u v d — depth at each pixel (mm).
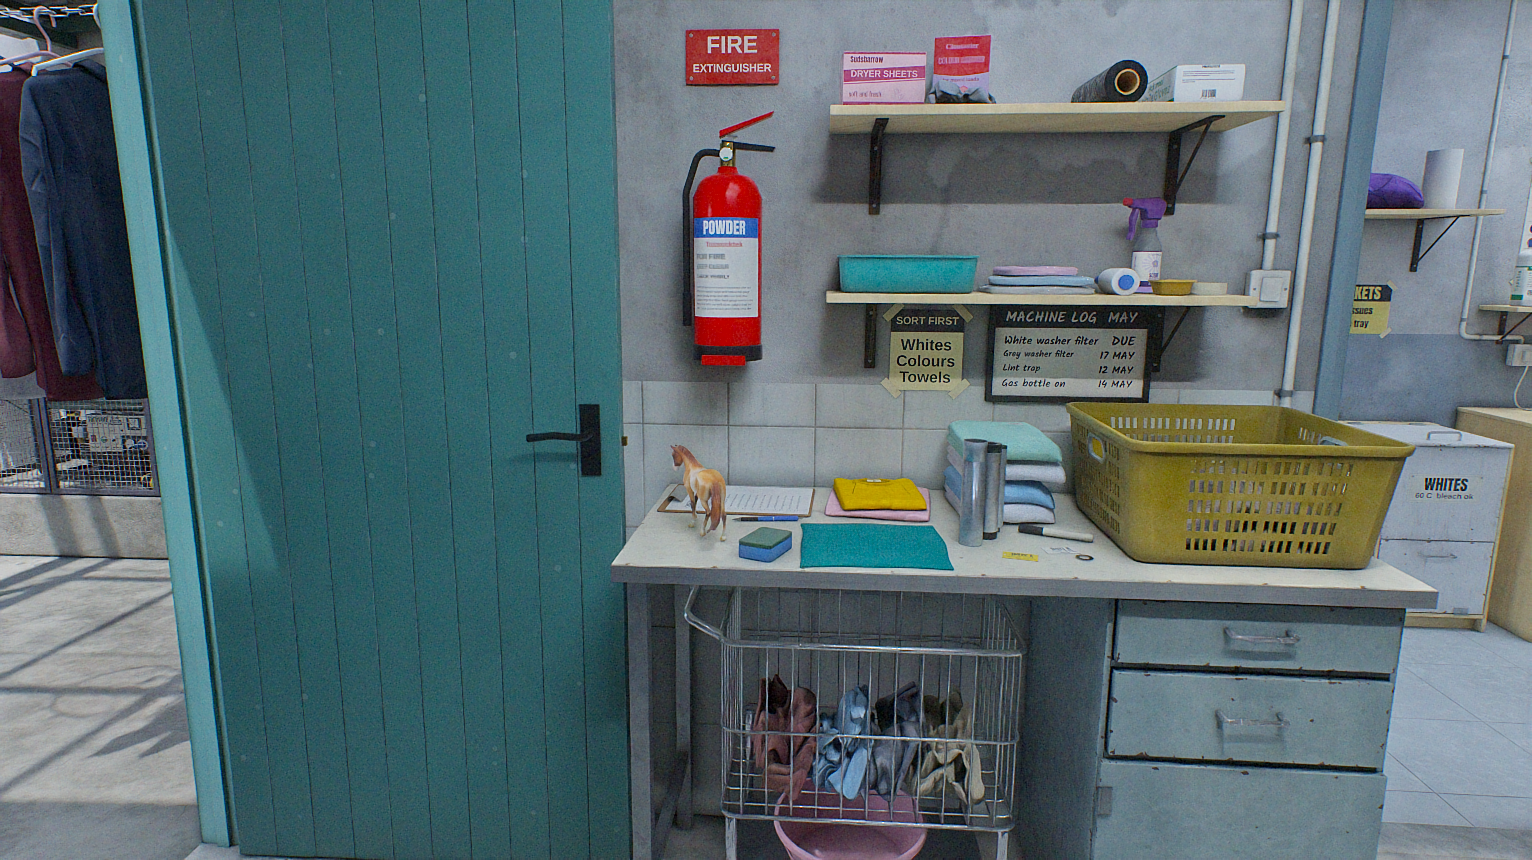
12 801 2233
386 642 1903
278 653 1922
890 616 2051
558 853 1976
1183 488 1448
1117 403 1837
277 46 1686
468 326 1766
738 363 1783
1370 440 1519
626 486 2038
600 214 1711
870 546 1566
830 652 2078
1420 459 3224
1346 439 1586
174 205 1753
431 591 1876
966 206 1870
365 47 1678
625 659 1884
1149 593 1418
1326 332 1852
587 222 1715
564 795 1948
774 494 1915
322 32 1677
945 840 1912
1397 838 2120
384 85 1689
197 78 1705
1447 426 3640
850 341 1940
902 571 1449
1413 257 3525
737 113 1869
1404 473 3237
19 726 2590
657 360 1979
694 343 1842
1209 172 1824
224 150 1728
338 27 1674
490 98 1682
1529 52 3368
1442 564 3287
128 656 3047
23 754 2444
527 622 1877
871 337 1860
